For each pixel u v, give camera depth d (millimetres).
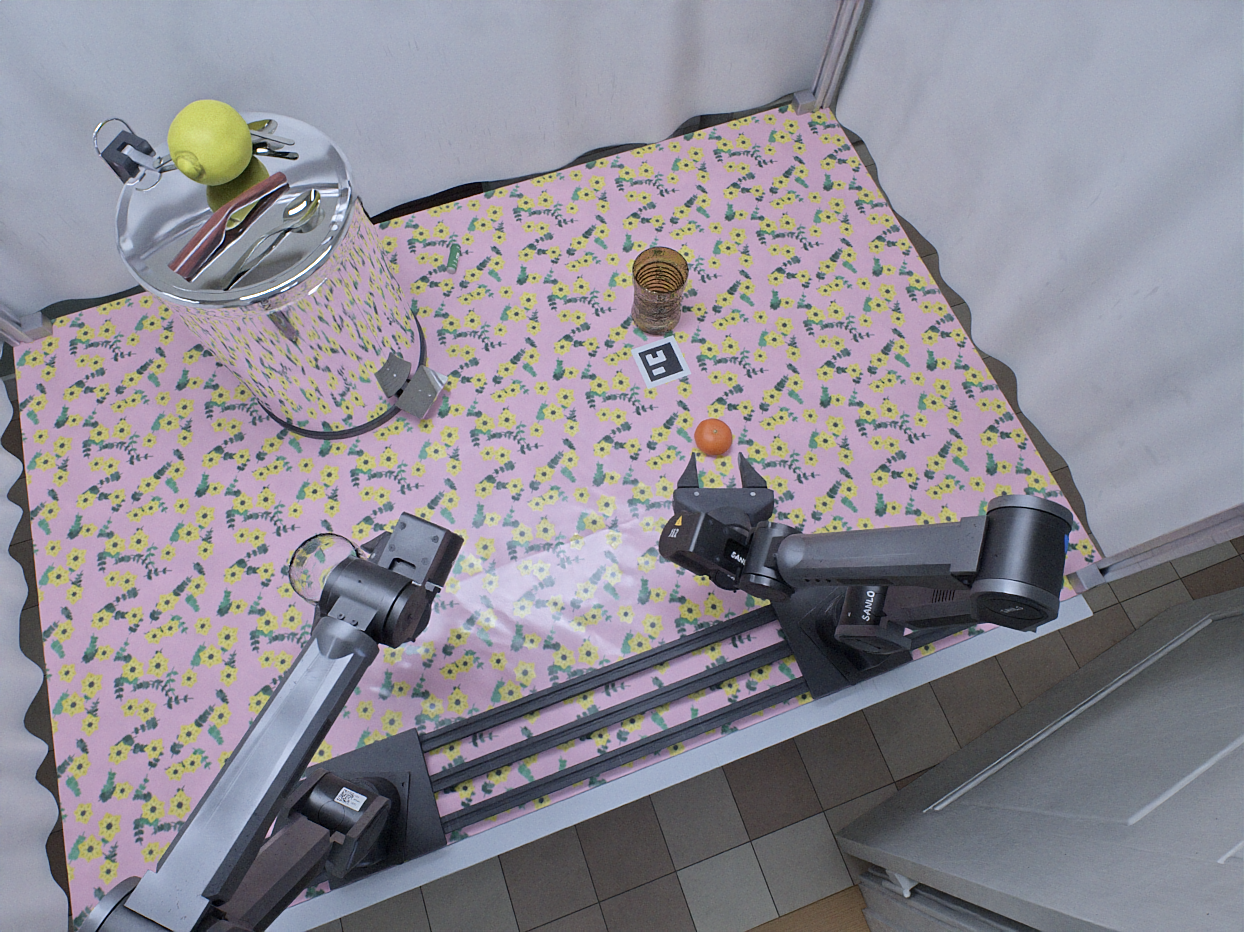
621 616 1019
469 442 1107
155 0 842
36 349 1161
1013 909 900
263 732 576
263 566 1042
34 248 1070
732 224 1243
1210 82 716
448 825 912
